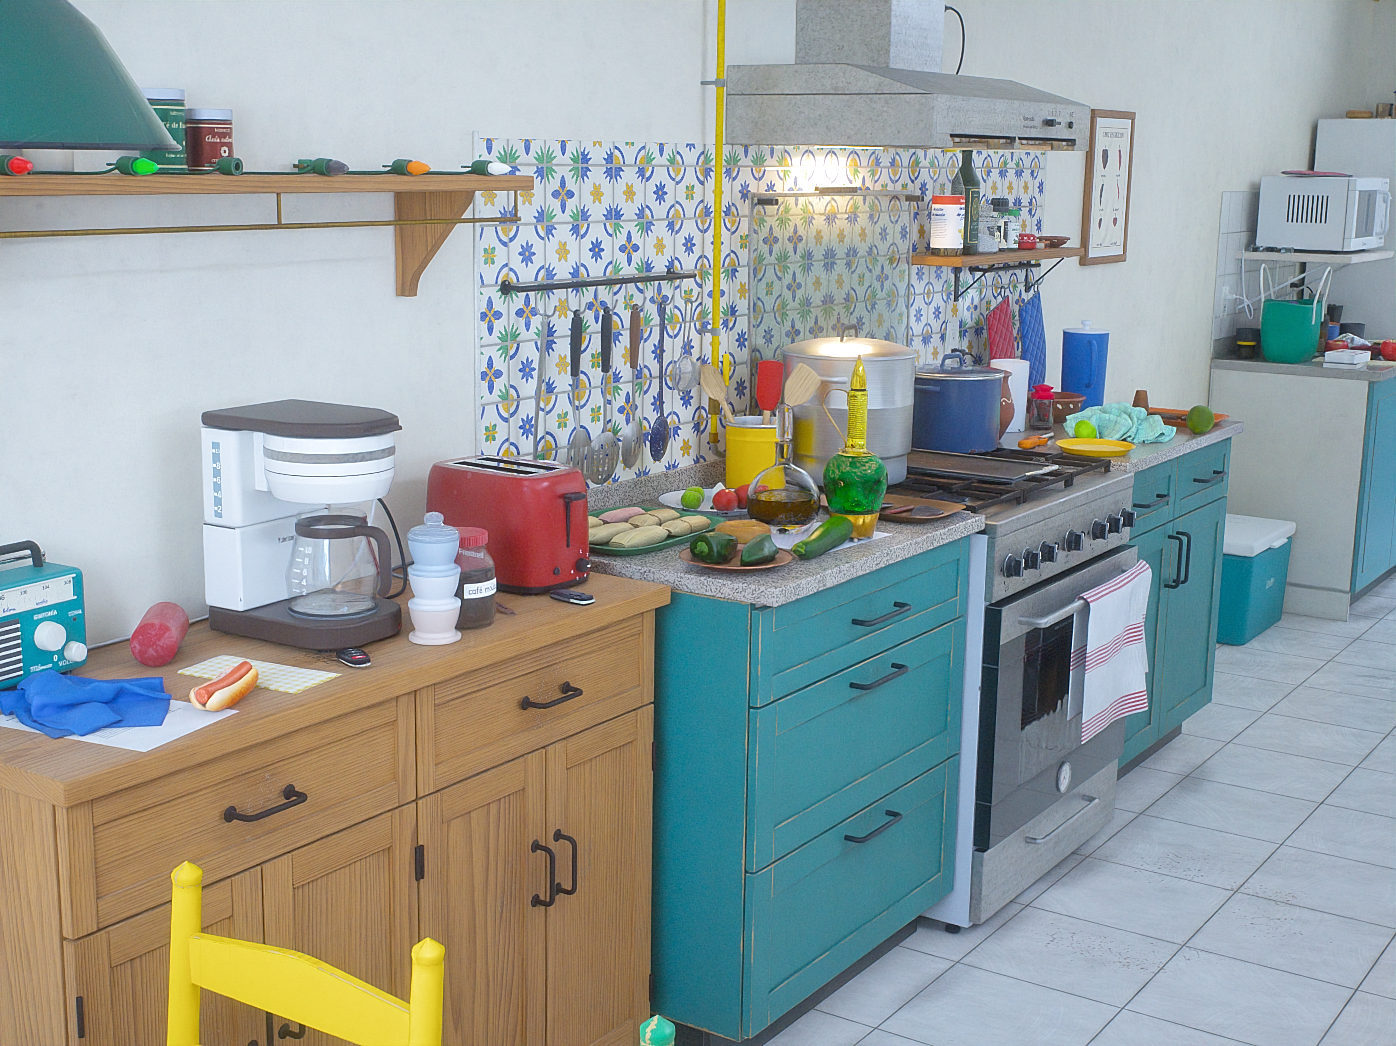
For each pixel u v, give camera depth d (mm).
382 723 2481
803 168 4043
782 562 3052
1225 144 6441
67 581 2401
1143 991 3567
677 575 3041
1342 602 6480
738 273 3874
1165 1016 3464
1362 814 4560
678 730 3092
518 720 2745
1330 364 6378
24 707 2279
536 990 2860
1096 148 5408
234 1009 2321
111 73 924
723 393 3717
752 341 3857
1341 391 6365
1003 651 3644
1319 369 6395
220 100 2654
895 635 3385
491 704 2686
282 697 2351
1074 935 3820
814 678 3143
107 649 2561
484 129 3144
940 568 3526
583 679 2872
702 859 3107
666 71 3570
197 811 2230
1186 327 6339
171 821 2197
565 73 3310
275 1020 2380
